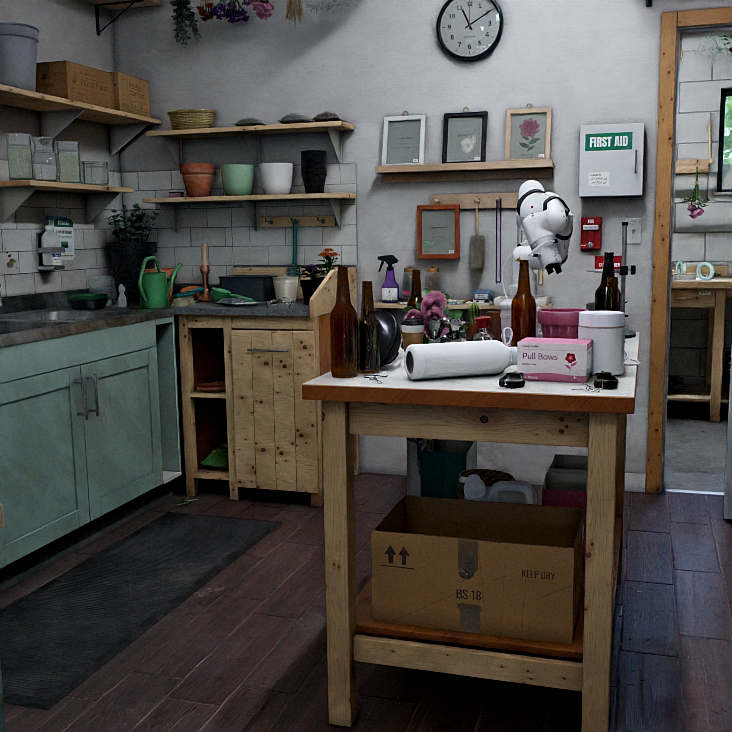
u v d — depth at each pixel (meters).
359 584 3.148
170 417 4.165
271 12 4.402
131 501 3.907
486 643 2.151
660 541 3.534
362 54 4.297
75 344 3.396
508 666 2.105
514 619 2.155
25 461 3.152
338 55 4.333
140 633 2.780
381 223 4.393
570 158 4.081
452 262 4.316
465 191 4.246
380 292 4.447
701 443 5.132
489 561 2.152
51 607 2.980
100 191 4.327
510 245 4.220
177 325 4.817
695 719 2.248
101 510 3.594
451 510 2.496
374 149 4.349
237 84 4.511
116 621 2.864
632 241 4.047
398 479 4.480
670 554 3.391
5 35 3.625
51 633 2.784
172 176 4.687
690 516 3.835
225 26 4.485
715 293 5.577
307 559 3.404
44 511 3.262
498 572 2.150
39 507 3.234
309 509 4.015
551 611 2.126
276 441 4.042
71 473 3.410
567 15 3.994
